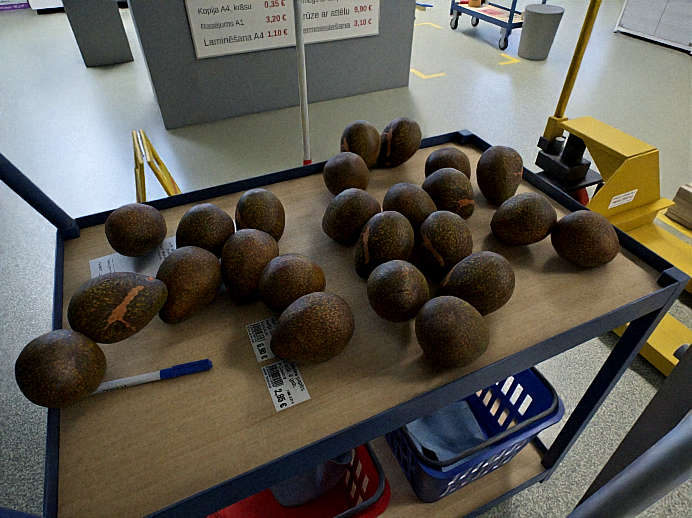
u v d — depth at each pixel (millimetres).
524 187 771
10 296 1569
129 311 457
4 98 2931
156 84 2408
